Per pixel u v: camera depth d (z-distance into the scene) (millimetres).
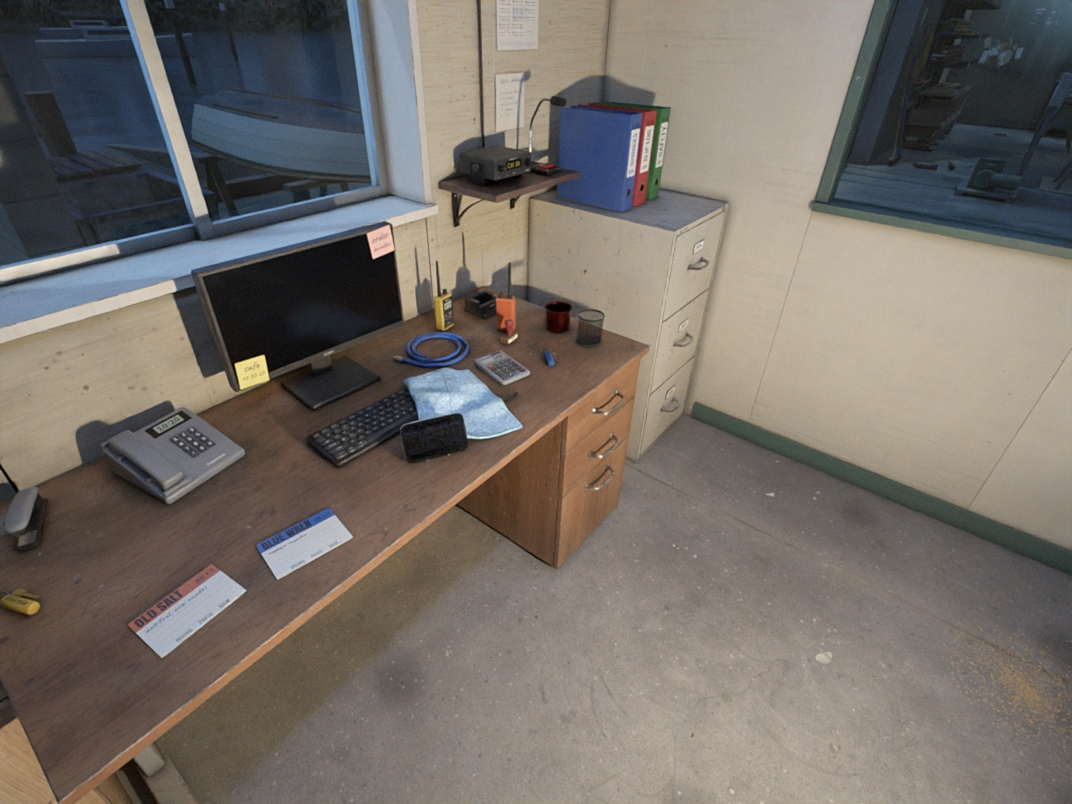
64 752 768
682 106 2107
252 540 1082
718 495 2251
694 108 2083
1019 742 1492
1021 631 1767
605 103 2141
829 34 1738
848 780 1409
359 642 1696
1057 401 1774
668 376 2321
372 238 1439
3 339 1044
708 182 2168
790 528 2111
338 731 1484
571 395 1519
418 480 1230
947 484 2092
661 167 2127
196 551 1058
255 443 1326
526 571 1925
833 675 1636
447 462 1282
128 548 1061
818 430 2321
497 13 1709
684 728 1506
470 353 1700
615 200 1999
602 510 2040
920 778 1416
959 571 1958
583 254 2104
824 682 1619
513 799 1362
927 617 1803
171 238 1405
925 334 1925
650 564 1959
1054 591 1895
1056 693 1604
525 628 1745
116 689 840
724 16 1895
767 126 1956
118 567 1024
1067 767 1443
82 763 757
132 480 1187
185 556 1047
